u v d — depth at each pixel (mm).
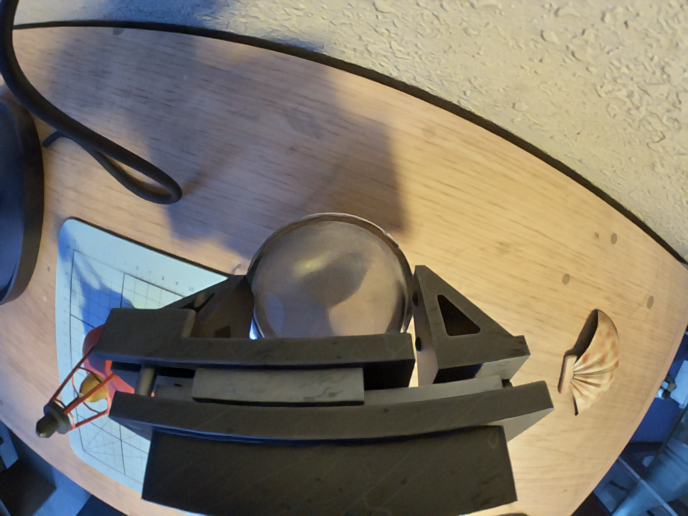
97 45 154
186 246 175
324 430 57
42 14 144
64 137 160
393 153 170
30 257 164
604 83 88
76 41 152
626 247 178
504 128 184
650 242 178
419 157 170
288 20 144
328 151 169
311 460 55
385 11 113
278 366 69
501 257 178
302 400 64
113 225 173
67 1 128
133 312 80
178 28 178
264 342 72
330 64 190
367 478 52
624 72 75
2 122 143
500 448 54
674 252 203
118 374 79
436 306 108
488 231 176
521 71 115
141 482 200
